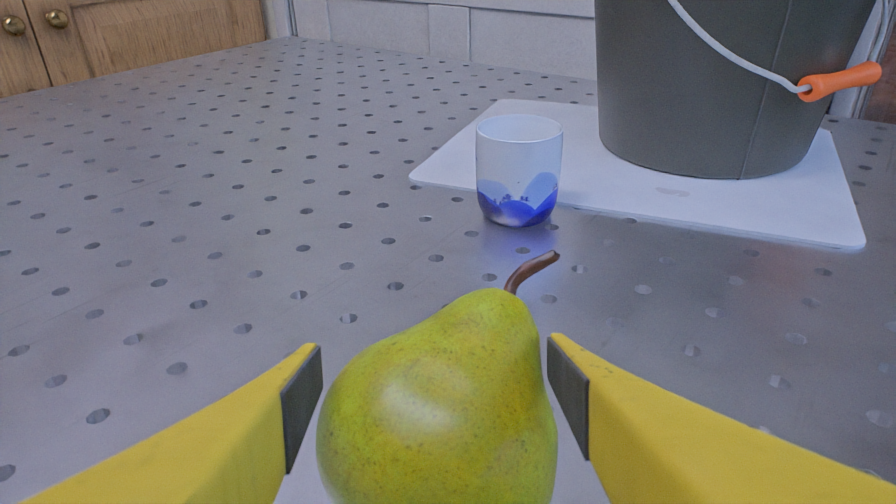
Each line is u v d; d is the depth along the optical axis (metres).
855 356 0.382
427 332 0.171
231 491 0.097
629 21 0.574
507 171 0.504
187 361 0.391
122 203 0.599
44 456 0.326
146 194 0.617
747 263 0.480
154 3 1.261
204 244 0.524
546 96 0.889
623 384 0.124
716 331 0.407
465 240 0.521
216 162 0.689
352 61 1.105
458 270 0.480
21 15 1.073
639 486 0.101
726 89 0.553
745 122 0.569
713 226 0.530
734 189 0.591
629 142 0.638
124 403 0.359
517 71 1.019
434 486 0.145
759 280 0.459
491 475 0.148
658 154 0.618
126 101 0.910
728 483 0.080
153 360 0.392
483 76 0.995
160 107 0.879
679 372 0.373
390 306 0.439
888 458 0.313
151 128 0.802
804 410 0.343
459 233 0.532
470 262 0.490
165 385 0.372
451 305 0.180
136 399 0.362
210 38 1.378
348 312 0.434
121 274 0.484
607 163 0.655
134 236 0.539
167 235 0.540
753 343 0.395
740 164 0.596
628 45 0.587
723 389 0.359
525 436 0.156
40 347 0.406
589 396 0.132
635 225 0.539
